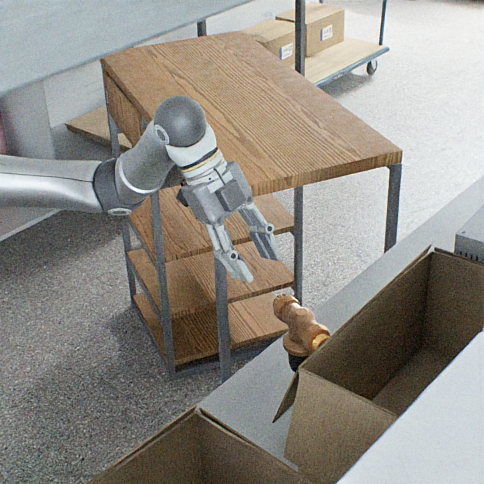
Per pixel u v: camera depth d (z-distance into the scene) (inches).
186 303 110.14
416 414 22.62
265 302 122.64
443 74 203.12
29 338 121.34
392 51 217.85
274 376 53.63
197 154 46.40
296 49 168.01
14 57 11.93
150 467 38.82
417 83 198.86
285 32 187.67
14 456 101.98
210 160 46.58
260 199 115.22
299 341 50.32
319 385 41.45
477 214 62.52
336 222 146.18
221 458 40.15
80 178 55.85
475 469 20.94
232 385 53.03
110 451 102.14
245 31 189.34
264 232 49.15
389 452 21.49
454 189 154.81
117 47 13.35
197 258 119.23
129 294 129.82
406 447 21.62
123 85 98.38
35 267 137.06
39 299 129.44
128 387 111.78
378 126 179.21
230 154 81.40
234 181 46.65
